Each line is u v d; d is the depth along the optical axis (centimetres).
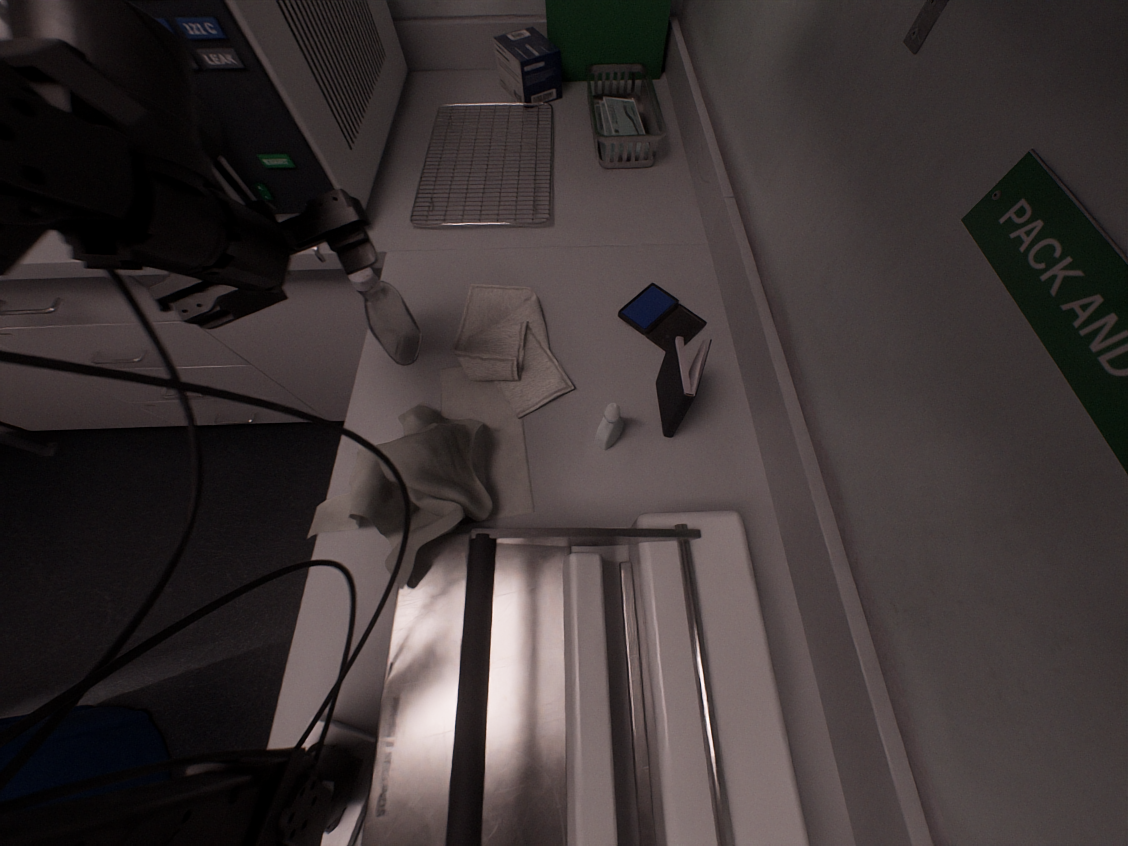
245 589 21.8
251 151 55.9
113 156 16.6
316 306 89.0
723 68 68.4
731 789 28.8
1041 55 22.6
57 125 14.8
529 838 33.4
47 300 83.8
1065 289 21.8
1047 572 23.3
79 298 83.7
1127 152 19.3
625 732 36.8
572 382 58.3
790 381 48.0
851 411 39.8
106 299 84.3
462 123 87.1
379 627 44.4
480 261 68.9
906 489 33.4
